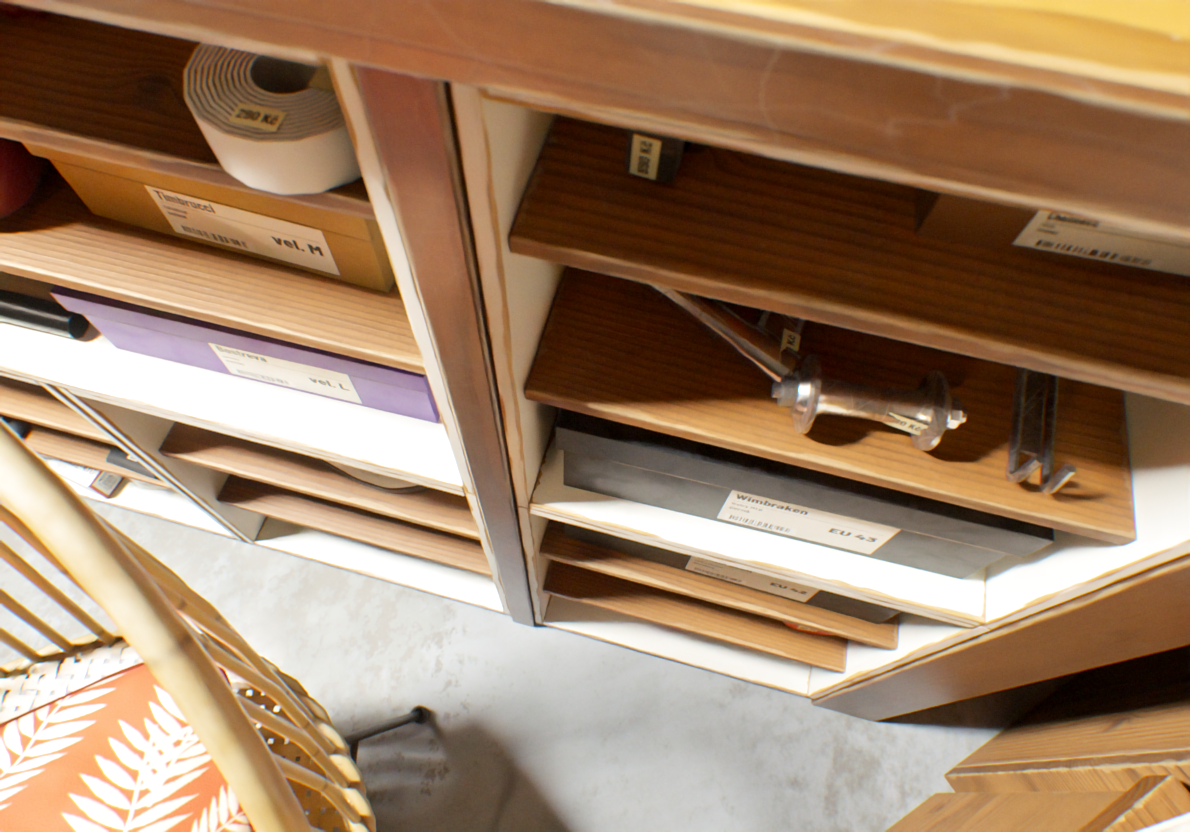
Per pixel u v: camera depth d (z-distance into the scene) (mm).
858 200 341
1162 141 178
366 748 965
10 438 353
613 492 596
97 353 660
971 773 895
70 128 354
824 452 440
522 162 327
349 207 341
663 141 313
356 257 461
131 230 508
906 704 849
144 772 540
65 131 353
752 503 547
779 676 983
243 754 390
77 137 351
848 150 203
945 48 179
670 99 204
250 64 332
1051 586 491
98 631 669
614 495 601
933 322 310
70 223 510
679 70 195
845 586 575
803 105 195
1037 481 433
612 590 888
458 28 202
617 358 467
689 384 459
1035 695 1007
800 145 206
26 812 518
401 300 485
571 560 751
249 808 399
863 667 799
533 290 417
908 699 825
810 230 332
